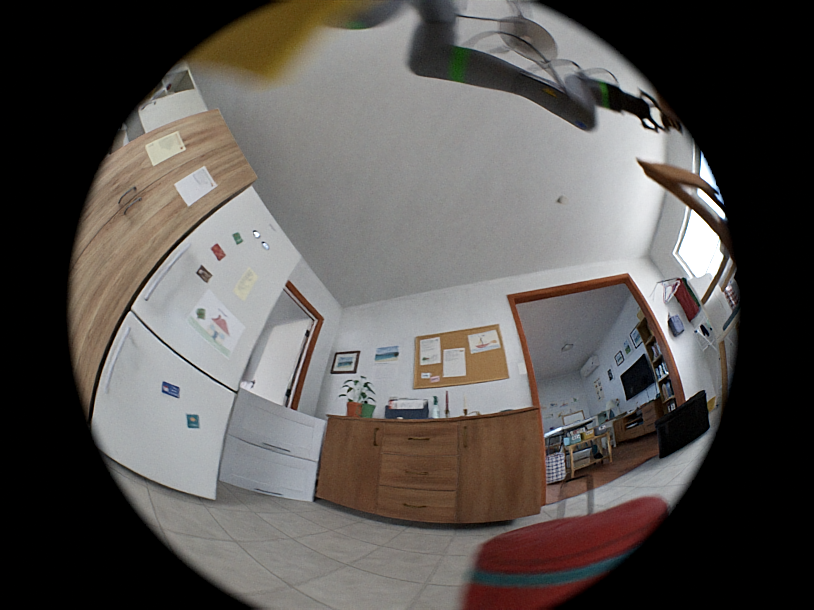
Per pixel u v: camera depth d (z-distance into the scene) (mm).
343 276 2544
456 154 1375
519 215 1721
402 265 2360
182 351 536
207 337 679
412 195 1715
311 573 214
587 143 939
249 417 1090
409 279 2517
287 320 3422
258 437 1064
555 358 3935
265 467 981
